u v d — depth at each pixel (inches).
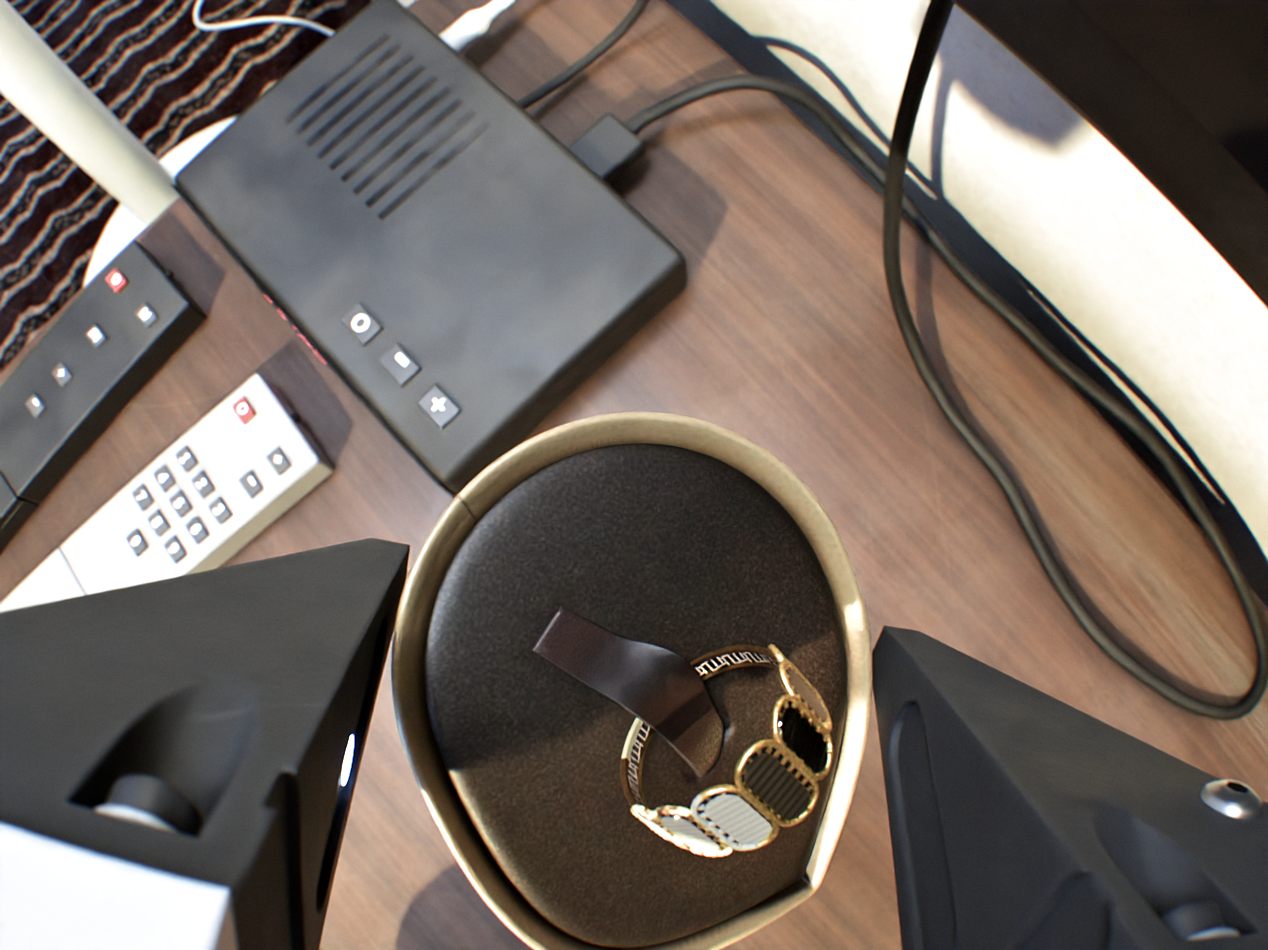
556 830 3.83
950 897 3.37
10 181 41.39
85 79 42.11
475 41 17.16
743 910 4.36
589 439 3.96
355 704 3.32
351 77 16.36
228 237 15.98
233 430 16.01
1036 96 13.28
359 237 15.80
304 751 2.47
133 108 41.54
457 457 15.06
